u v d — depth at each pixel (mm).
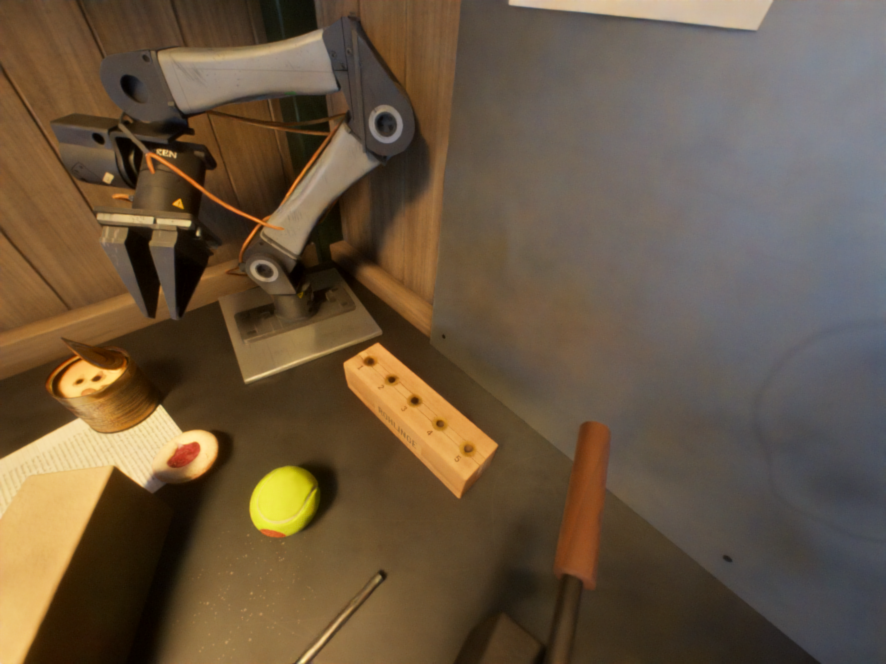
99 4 385
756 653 316
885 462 218
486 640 126
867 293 191
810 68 171
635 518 399
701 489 326
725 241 229
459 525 377
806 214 195
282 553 343
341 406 474
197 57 320
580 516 137
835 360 214
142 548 306
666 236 253
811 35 166
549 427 450
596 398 370
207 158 414
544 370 409
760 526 299
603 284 306
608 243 287
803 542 278
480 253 399
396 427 431
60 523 248
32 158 412
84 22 384
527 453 447
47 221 451
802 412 239
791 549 288
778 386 243
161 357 507
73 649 229
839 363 213
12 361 477
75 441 404
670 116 220
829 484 246
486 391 516
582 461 156
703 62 198
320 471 407
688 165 225
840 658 298
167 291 384
